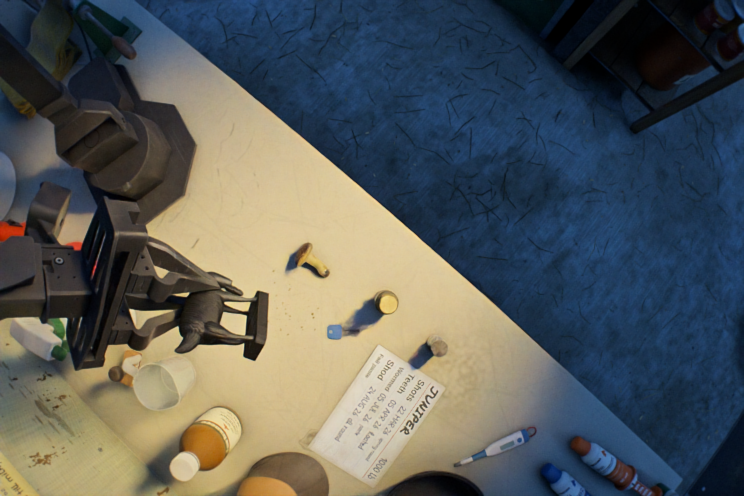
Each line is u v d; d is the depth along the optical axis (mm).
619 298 1569
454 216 1581
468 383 667
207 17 1613
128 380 644
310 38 1609
